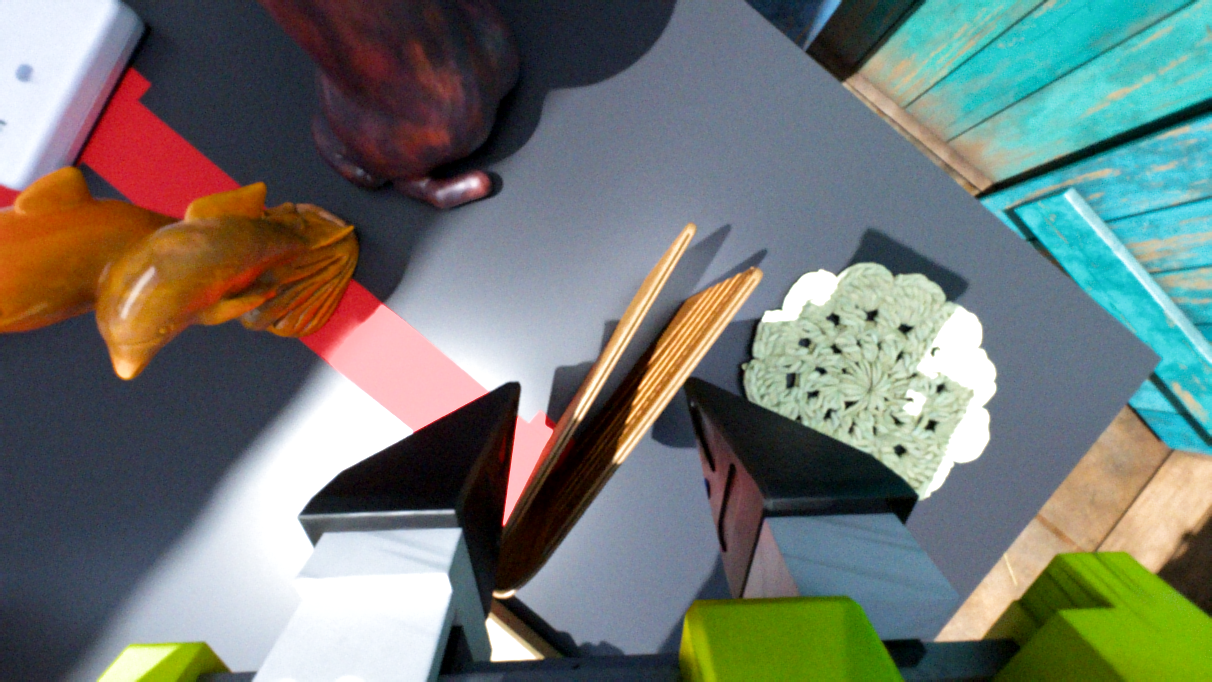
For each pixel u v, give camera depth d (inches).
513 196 7.71
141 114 7.61
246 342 7.61
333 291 7.37
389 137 6.07
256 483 7.59
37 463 7.53
